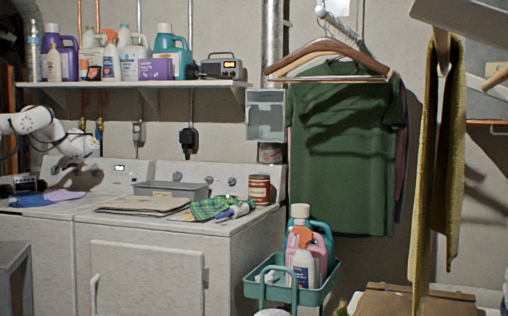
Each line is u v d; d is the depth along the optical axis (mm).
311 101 2108
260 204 2287
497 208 2242
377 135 2022
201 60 2519
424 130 615
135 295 1978
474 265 2301
